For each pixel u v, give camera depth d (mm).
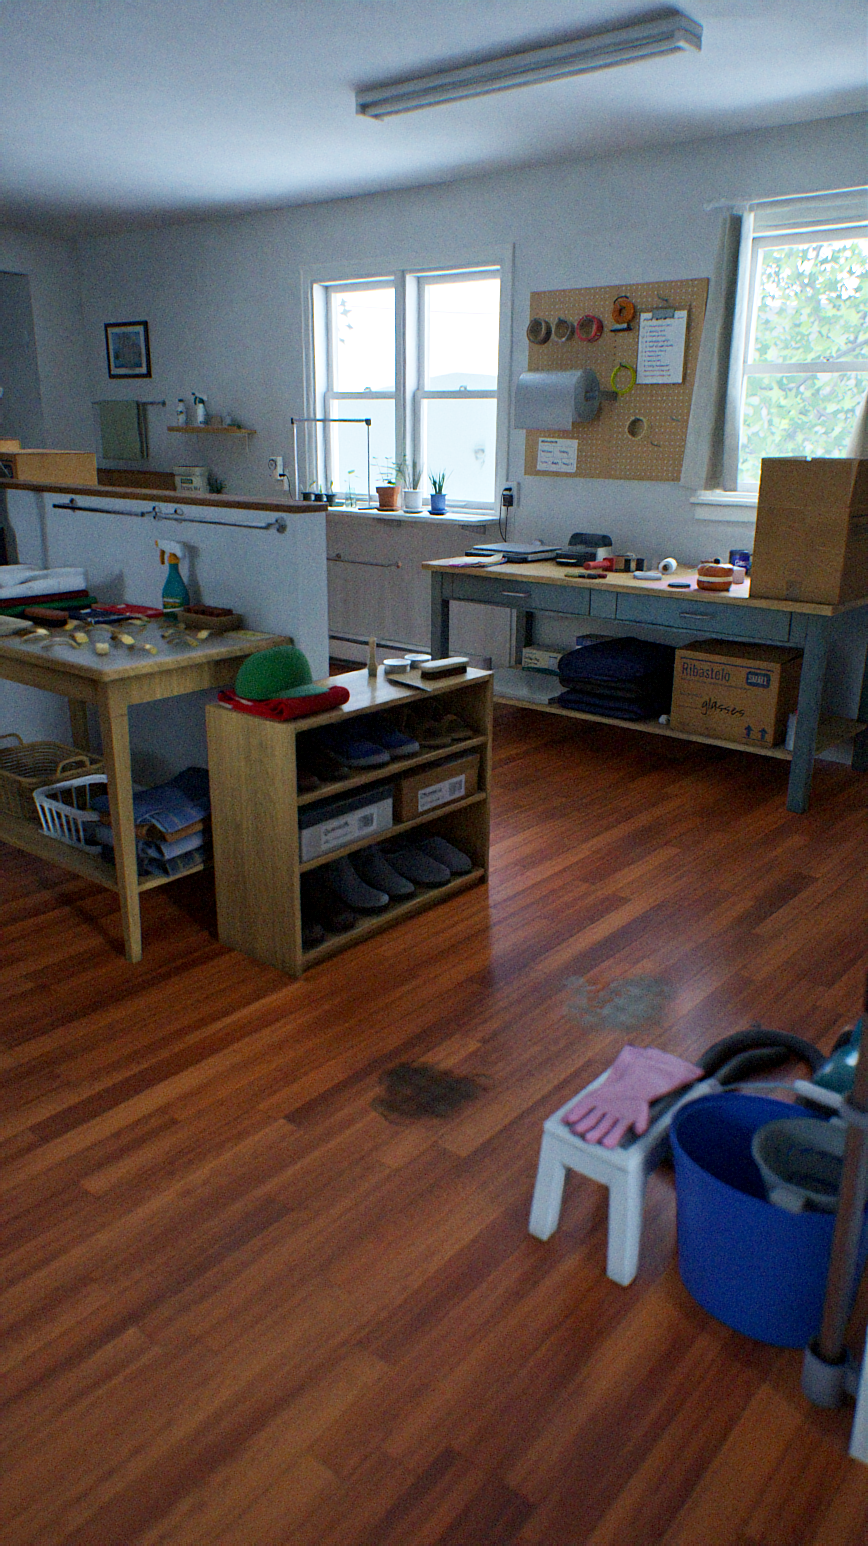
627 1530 1353
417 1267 1761
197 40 3223
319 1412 1505
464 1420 1495
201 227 6074
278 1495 1391
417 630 5753
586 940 2884
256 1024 2463
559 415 4655
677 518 4668
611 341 4643
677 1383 1557
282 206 5630
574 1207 1900
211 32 3156
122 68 3490
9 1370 1568
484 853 3204
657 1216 1881
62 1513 1368
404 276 5281
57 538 3488
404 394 5446
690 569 4505
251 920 2735
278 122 4072
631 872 3329
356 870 3081
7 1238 1817
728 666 3946
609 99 3742
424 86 3520
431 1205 1900
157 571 3199
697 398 4424
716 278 4255
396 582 5768
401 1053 2355
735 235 4142
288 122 4070
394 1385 1547
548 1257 1786
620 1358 1597
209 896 3126
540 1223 1812
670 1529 1355
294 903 2609
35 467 3903
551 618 5196
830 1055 2027
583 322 4660
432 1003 2560
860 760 4320
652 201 4422
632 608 4087
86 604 3200
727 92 3658
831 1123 1677
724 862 3415
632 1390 1545
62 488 3385
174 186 5200
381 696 2760
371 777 2735
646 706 4265
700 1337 1635
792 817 3818
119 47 3297
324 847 2662
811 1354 1521
